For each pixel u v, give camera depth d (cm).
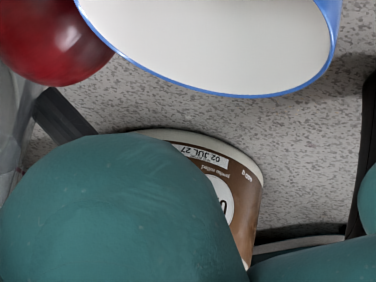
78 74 42.6
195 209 7.3
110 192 7.1
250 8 34.2
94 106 60.3
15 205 7.5
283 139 59.4
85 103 60.2
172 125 60.6
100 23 32.0
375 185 13.0
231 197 59.6
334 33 28.0
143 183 7.2
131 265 6.9
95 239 6.9
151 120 60.5
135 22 33.1
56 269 6.9
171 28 33.8
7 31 40.8
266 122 57.8
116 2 32.4
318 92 53.3
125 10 32.8
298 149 60.2
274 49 32.9
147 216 7.0
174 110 58.7
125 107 59.6
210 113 58.1
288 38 32.6
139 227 7.0
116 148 7.5
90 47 41.6
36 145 67.6
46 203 7.2
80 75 42.8
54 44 40.8
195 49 33.8
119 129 62.6
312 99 54.2
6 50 41.4
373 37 47.5
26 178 7.6
